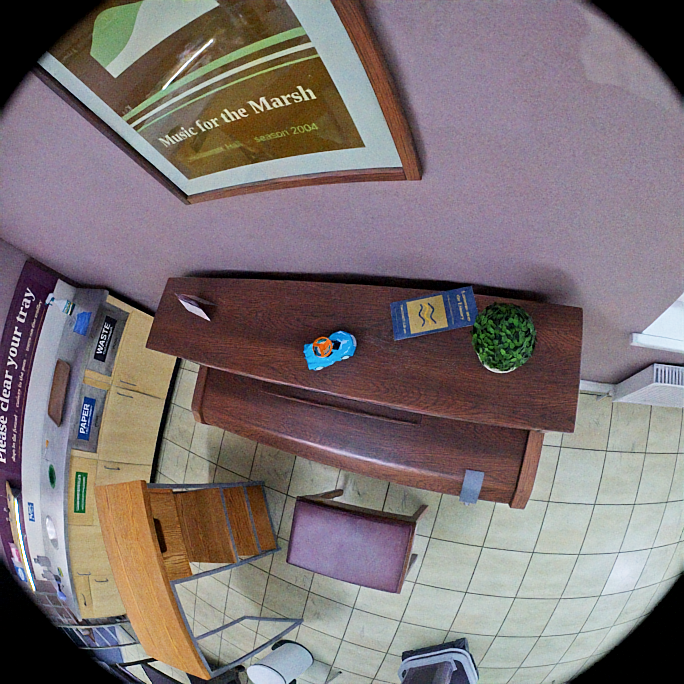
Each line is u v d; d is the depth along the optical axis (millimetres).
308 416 1222
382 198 606
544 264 652
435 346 793
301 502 1402
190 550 1538
